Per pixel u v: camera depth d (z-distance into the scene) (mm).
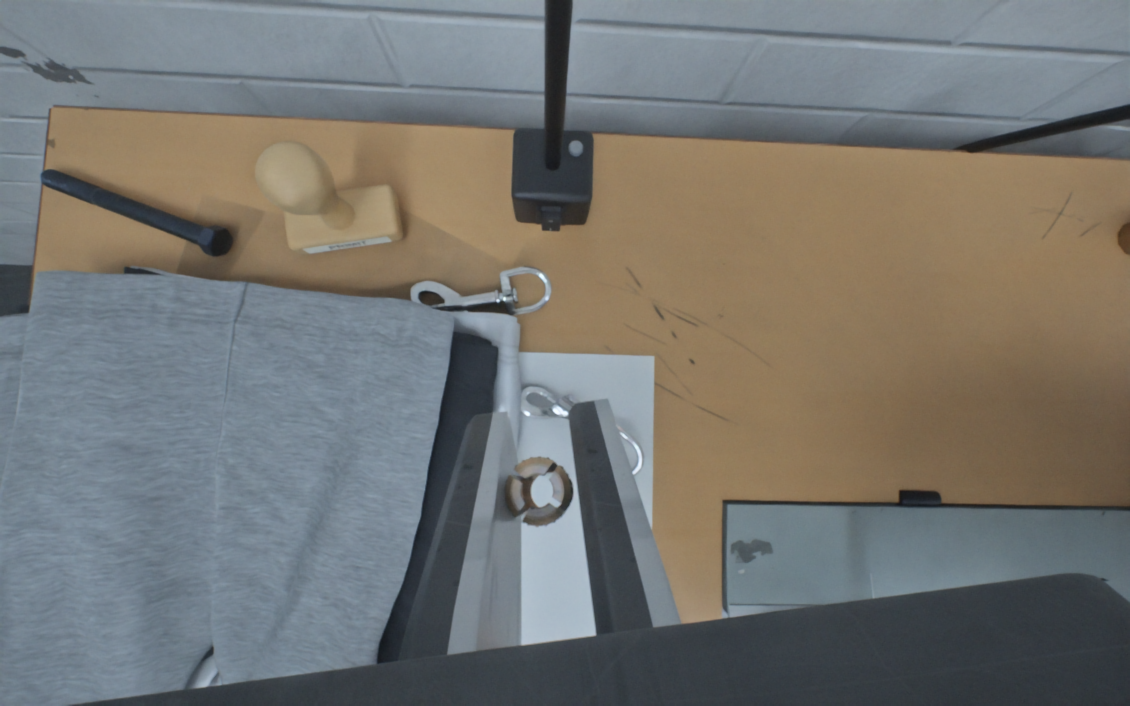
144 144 274
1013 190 297
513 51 327
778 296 285
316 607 230
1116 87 348
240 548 242
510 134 285
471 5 289
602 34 309
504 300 268
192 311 251
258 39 322
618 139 288
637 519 62
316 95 383
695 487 275
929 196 294
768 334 284
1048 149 436
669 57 329
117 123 274
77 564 230
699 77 349
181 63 349
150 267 270
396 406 235
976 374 288
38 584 228
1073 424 288
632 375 277
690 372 280
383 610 229
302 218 258
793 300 286
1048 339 291
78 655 232
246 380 247
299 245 258
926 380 286
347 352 254
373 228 259
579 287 280
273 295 256
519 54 330
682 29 303
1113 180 300
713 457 277
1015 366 289
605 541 59
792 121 402
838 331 286
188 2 292
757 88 360
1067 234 297
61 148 272
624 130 423
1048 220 297
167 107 406
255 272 272
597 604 52
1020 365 289
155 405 244
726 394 280
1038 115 385
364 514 233
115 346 236
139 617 233
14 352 241
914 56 322
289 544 246
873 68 335
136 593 234
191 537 251
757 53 323
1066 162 300
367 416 237
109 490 231
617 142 287
